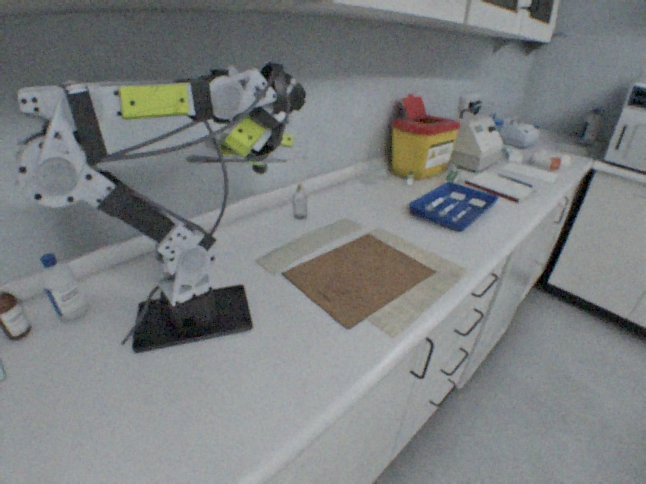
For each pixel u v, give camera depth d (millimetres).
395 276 747
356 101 1131
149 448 422
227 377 524
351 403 508
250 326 605
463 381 1437
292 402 491
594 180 1670
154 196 787
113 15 578
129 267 761
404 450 1281
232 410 476
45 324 599
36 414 447
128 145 700
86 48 572
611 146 1532
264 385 514
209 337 587
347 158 1219
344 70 1037
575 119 2074
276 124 522
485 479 1179
